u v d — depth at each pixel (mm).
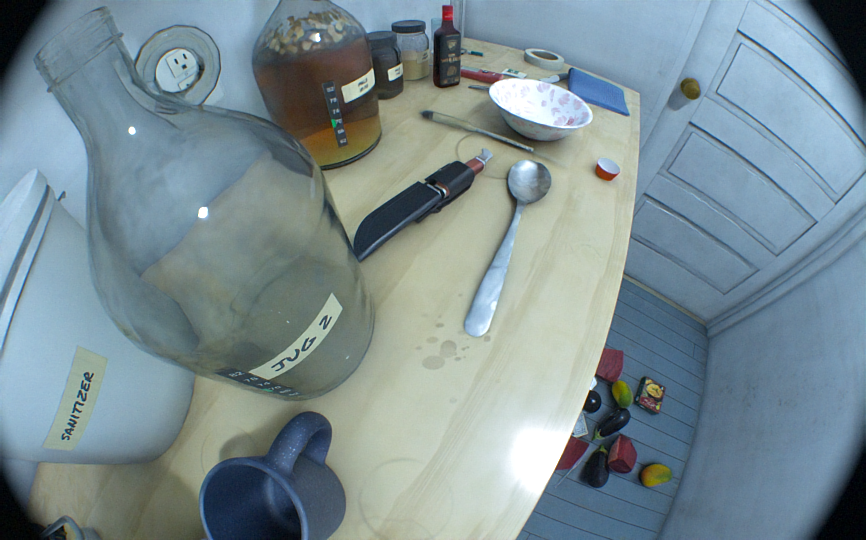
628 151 445
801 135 364
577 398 247
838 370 294
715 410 832
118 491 169
